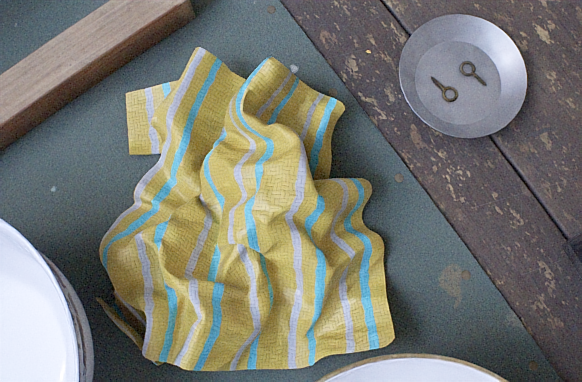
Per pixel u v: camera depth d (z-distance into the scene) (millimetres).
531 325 421
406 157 446
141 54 460
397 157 442
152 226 382
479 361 413
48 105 433
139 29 427
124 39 425
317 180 403
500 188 441
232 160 394
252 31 463
